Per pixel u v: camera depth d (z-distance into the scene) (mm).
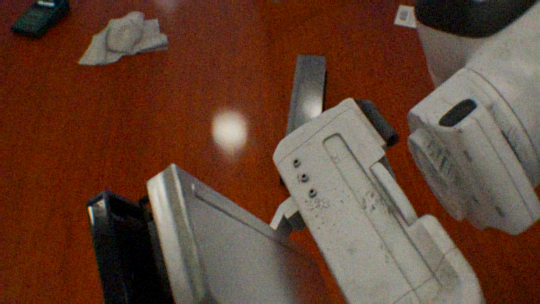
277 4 1210
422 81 989
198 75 1027
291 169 405
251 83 1003
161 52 1088
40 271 720
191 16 1186
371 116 413
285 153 416
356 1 1208
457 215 354
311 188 384
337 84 991
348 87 984
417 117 352
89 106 972
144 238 224
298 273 351
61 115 956
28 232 768
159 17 1188
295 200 391
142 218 233
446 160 335
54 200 811
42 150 892
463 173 321
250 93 981
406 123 908
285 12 1183
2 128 937
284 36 1114
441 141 328
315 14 1173
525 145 319
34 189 829
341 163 390
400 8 1179
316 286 397
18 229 773
